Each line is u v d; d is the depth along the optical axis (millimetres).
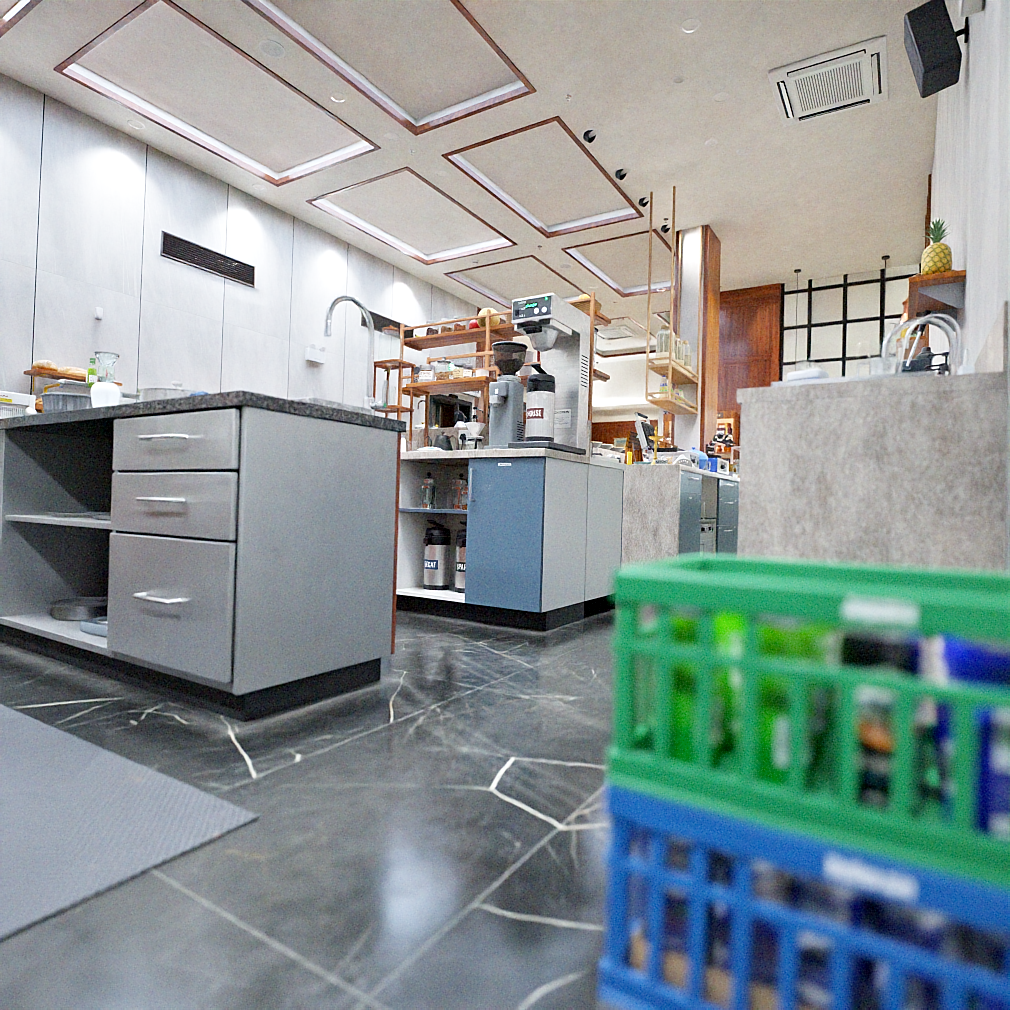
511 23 4697
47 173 5692
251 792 1325
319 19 4915
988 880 406
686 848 530
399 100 5897
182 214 6778
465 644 2803
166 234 6620
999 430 1500
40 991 771
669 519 4860
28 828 1138
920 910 442
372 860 1086
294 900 970
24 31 4880
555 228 8402
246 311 7469
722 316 10301
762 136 6021
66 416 2180
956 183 3294
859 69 5009
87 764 1419
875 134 5922
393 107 5901
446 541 3680
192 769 1427
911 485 1592
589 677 2313
